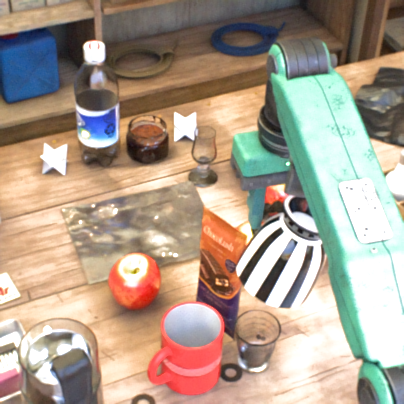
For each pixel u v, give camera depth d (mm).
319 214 816
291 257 987
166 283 1307
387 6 3106
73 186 1465
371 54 3217
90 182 1474
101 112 1424
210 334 1179
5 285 1291
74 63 3165
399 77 1710
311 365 1202
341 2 3262
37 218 1405
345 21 3269
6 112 2929
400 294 766
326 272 1335
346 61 3421
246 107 1651
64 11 2767
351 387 1177
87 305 1270
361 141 836
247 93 1686
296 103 849
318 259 999
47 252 1348
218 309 1207
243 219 1418
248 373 1188
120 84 3075
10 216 1406
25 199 1437
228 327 1214
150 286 1226
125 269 1231
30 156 1521
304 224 1006
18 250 1349
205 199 1452
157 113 1628
